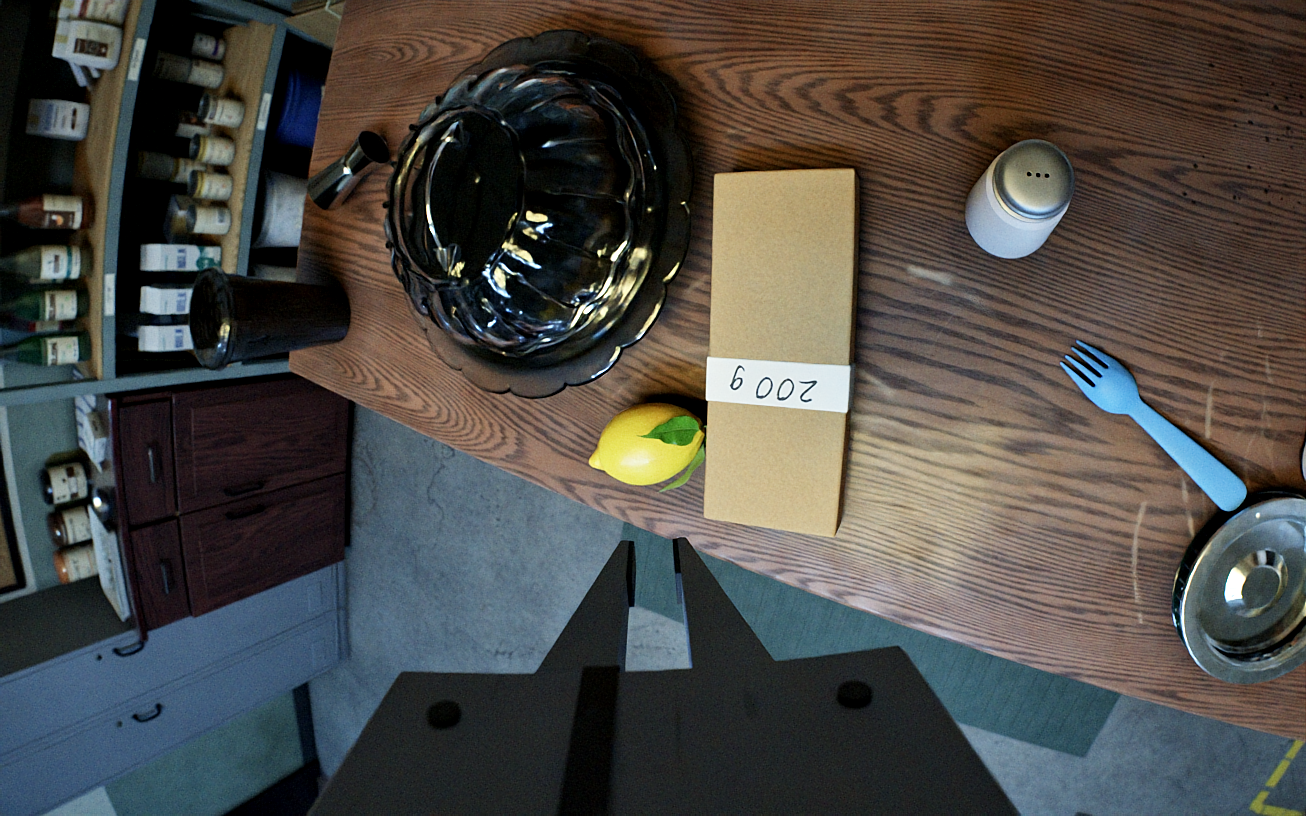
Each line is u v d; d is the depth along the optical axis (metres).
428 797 0.072
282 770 2.371
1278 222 0.256
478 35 0.483
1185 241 0.287
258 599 1.755
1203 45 0.258
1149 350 0.306
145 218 1.393
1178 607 0.308
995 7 0.313
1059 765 1.132
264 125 1.311
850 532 0.403
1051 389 0.336
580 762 0.080
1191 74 0.266
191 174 1.260
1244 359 0.278
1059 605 0.346
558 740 0.086
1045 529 0.346
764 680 0.100
